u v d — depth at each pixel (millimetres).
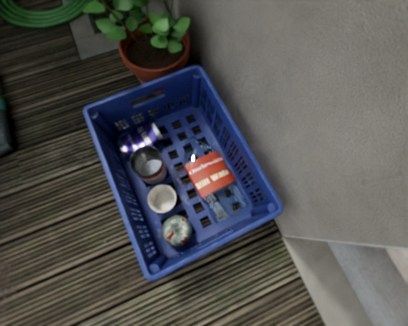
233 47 433
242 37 388
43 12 744
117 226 563
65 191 586
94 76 693
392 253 561
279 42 303
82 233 557
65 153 618
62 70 700
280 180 457
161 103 576
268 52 334
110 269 535
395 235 243
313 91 278
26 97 664
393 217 237
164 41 459
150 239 511
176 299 517
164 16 482
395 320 512
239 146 478
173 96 572
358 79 216
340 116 253
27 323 496
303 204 406
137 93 497
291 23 270
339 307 522
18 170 600
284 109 351
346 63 222
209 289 525
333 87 247
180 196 576
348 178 277
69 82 687
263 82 379
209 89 502
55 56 711
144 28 484
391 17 172
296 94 310
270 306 521
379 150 223
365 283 534
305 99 297
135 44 589
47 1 779
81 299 512
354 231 303
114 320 503
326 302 525
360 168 254
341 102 245
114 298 517
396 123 198
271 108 386
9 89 674
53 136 630
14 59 706
